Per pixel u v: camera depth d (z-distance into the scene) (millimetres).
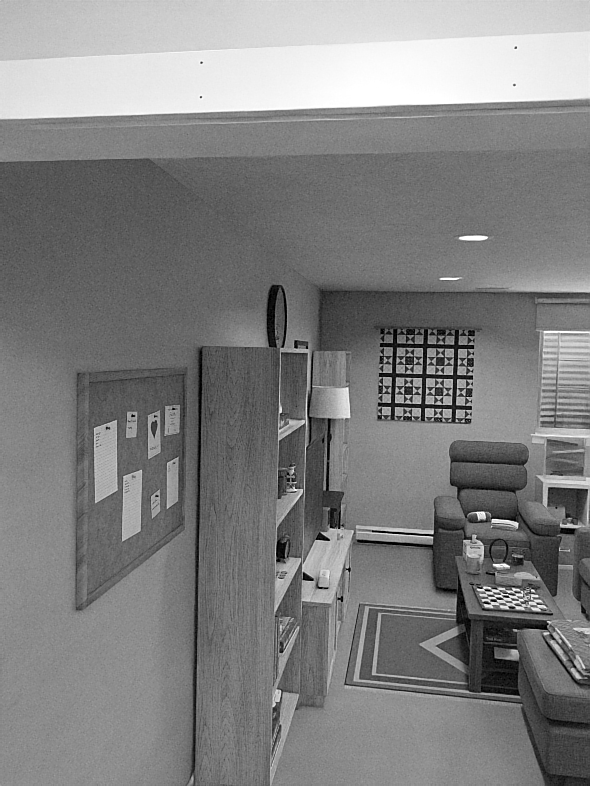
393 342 6288
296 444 3350
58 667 1627
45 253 1506
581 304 6002
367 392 6368
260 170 2184
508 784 2865
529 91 619
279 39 672
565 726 2801
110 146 774
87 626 1772
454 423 6249
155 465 2183
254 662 2664
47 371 1531
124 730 2039
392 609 4781
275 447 2608
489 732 3258
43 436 1524
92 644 1805
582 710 2760
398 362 6290
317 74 650
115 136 737
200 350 2667
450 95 631
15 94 703
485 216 2815
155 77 677
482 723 3336
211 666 2695
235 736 2692
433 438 6287
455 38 628
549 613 3597
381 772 2925
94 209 1733
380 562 5871
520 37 618
